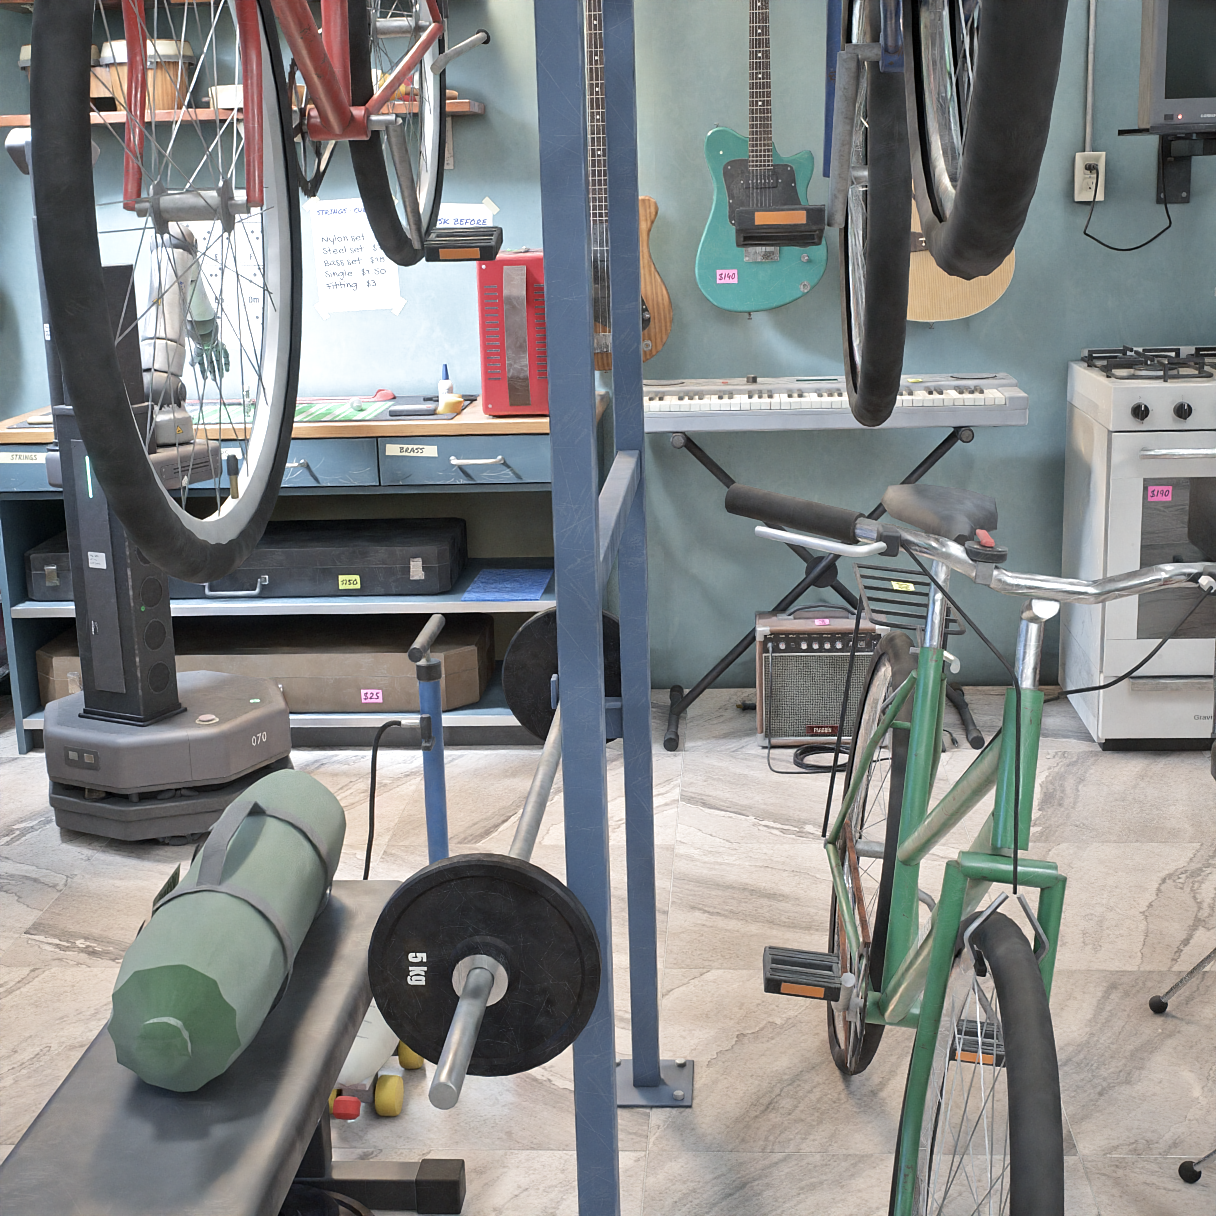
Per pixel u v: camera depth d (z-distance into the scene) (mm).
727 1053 2818
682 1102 2660
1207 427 3949
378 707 4359
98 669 3781
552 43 1555
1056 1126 1439
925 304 4336
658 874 3547
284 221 1885
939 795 3943
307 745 4416
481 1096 2709
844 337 2641
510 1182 2475
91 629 3765
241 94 4249
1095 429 4134
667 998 3013
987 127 1158
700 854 3644
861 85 2603
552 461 1642
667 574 4746
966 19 1671
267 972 1896
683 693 4720
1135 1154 2497
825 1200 2409
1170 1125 2569
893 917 2325
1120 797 3897
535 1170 2503
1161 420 3952
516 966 1685
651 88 4459
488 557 4751
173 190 4601
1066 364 4545
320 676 4350
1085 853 3588
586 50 4448
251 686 4024
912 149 1576
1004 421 4124
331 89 2101
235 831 2039
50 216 1281
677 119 4472
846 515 1707
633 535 2509
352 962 2164
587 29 4314
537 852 3682
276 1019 2022
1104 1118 2593
